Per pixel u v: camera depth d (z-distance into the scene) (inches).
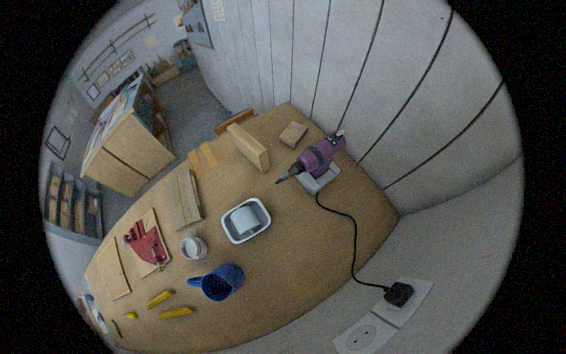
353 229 14.00
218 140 18.72
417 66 4.87
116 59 38.13
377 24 4.78
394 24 3.71
